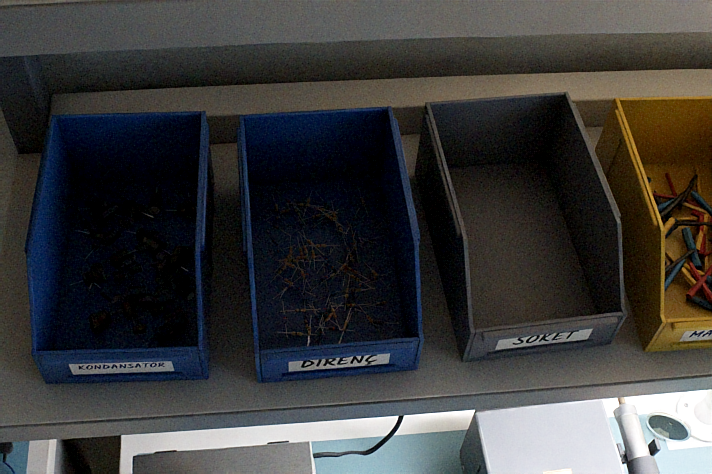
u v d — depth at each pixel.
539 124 0.641
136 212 0.619
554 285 0.610
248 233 0.538
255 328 0.533
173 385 0.559
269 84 0.674
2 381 0.555
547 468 0.926
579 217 0.615
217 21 0.300
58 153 0.592
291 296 0.596
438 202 0.598
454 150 0.650
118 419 0.544
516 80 0.688
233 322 0.587
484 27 0.314
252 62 0.687
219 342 0.578
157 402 0.552
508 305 0.599
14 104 0.625
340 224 0.620
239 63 0.686
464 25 0.312
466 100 0.610
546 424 0.955
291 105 0.662
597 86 0.688
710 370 0.580
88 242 0.615
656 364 0.582
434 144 0.587
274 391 0.560
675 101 0.622
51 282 0.566
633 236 0.596
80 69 0.674
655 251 0.561
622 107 0.623
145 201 0.637
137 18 0.295
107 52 0.663
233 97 0.665
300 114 0.597
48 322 0.556
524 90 0.682
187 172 0.641
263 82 0.705
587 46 0.707
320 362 0.548
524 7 0.308
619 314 0.557
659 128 0.645
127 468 1.039
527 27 0.315
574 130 0.608
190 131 0.606
